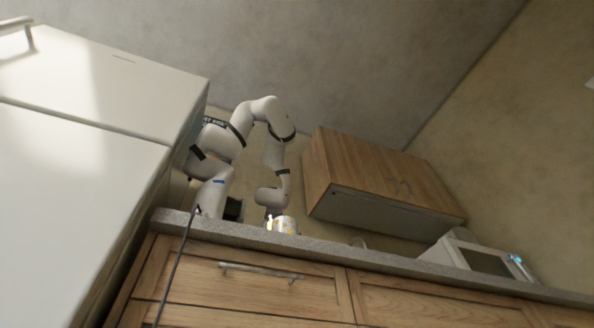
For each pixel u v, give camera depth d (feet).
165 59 6.097
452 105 6.657
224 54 6.049
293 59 6.157
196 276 1.807
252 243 2.049
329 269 2.222
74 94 2.264
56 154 1.763
